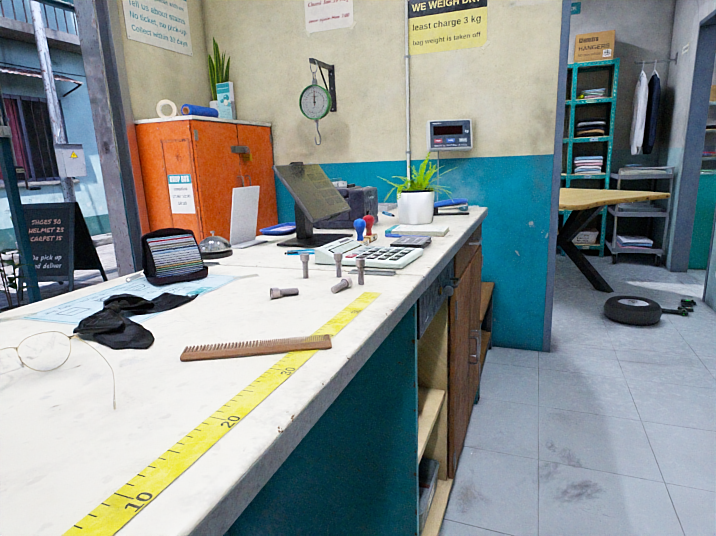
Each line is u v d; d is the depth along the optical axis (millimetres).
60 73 6704
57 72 6649
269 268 967
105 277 4626
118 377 489
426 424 1230
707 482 1560
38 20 5732
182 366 510
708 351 2547
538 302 2580
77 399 446
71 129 6901
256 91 2911
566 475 1623
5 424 407
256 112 2945
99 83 2302
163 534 277
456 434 1491
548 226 2470
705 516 1418
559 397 2138
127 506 300
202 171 2338
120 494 311
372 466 1005
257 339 579
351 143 2763
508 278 2610
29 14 6263
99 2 2232
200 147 2316
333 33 2651
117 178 2403
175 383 470
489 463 1703
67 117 6834
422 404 1330
